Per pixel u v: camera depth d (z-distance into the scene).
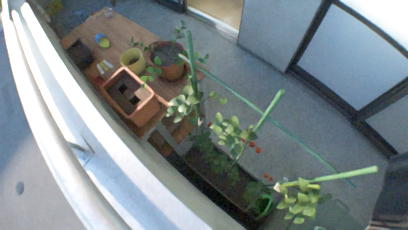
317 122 1.521
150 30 2.011
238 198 1.120
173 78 0.757
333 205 0.834
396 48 0.820
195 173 1.394
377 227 0.360
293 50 1.436
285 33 1.362
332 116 1.542
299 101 1.606
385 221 0.345
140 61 0.760
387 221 0.338
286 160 1.396
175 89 0.781
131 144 0.488
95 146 0.324
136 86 0.680
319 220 0.808
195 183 1.363
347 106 1.512
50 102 0.368
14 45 0.335
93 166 0.308
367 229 0.385
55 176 0.297
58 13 2.405
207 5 2.194
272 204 1.157
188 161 1.221
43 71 0.411
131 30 0.952
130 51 0.787
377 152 1.383
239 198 1.120
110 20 1.008
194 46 1.879
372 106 1.242
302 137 1.469
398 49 0.812
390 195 0.383
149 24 2.060
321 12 1.080
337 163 1.366
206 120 1.358
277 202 1.250
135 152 0.431
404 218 0.288
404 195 0.329
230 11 2.135
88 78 0.822
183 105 0.396
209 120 1.541
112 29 0.967
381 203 0.399
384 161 1.342
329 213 0.816
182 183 0.721
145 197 0.289
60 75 0.400
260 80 1.697
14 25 0.402
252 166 1.385
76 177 0.210
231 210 1.278
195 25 2.022
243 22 1.589
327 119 1.531
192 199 0.518
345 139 1.449
